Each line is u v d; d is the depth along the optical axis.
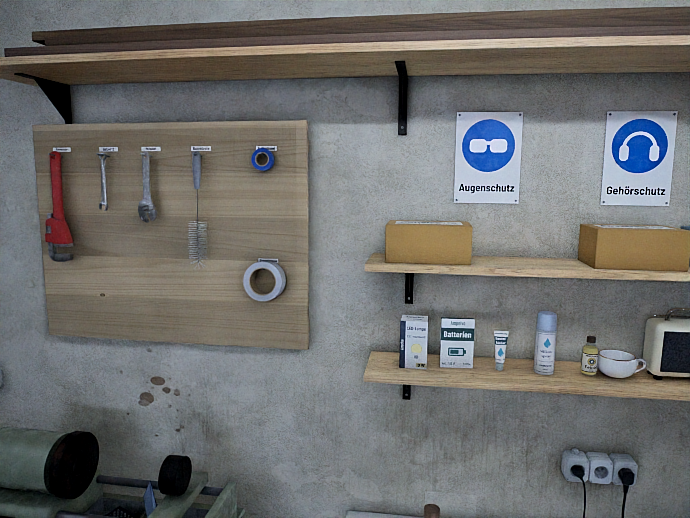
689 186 1.395
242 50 1.208
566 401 1.532
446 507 1.639
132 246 1.620
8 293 1.759
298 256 1.545
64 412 1.797
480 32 1.141
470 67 1.326
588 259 1.334
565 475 1.517
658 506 1.538
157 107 1.582
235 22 1.250
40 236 1.708
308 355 1.630
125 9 1.551
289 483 1.708
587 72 1.369
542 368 1.391
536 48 1.123
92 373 1.756
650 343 1.363
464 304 1.534
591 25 1.116
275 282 1.505
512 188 1.461
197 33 1.240
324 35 1.190
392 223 1.380
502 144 1.448
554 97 1.412
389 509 1.669
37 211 1.695
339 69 1.365
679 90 1.363
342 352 1.612
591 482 1.508
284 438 1.686
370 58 1.236
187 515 1.540
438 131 1.471
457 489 1.624
